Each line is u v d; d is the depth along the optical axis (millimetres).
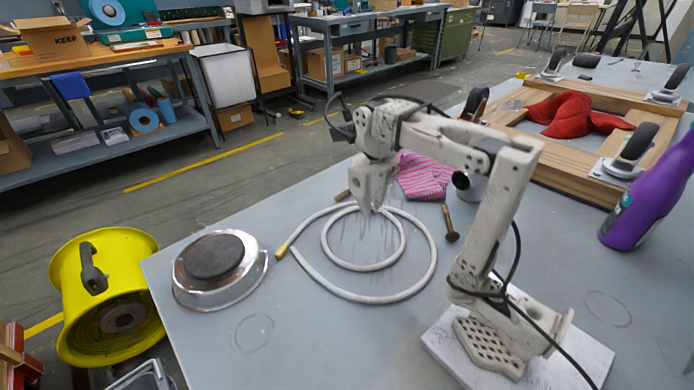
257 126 2956
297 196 619
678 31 3912
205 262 427
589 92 954
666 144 709
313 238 520
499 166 236
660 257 470
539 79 1063
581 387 314
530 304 317
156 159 2457
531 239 507
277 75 3088
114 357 1070
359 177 361
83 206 1964
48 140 2253
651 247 488
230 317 402
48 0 2000
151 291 438
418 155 694
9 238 1733
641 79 1218
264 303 418
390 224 545
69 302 983
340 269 464
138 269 1105
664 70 1317
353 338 376
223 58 2386
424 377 338
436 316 397
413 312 403
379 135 316
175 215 1872
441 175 665
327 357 358
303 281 447
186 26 2681
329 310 408
